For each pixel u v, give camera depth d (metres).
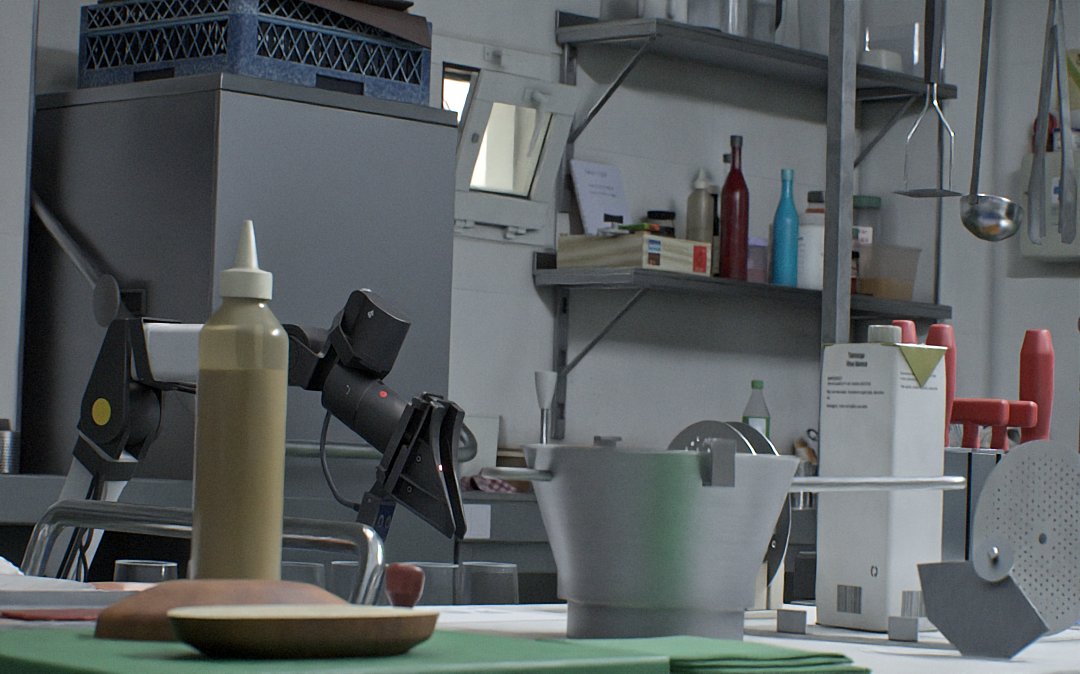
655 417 6.504
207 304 4.608
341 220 4.811
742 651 1.654
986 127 7.045
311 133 4.759
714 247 6.438
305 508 4.741
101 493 3.029
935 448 2.090
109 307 4.750
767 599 2.198
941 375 2.096
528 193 6.131
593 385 6.345
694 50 6.400
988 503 2.053
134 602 1.447
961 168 6.962
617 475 1.793
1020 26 7.029
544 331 6.225
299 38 4.808
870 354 2.088
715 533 1.807
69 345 4.907
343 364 2.918
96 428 3.024
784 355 6.861
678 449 2.232
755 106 6.776
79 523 2.666
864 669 1.642
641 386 6.467
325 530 2.384
